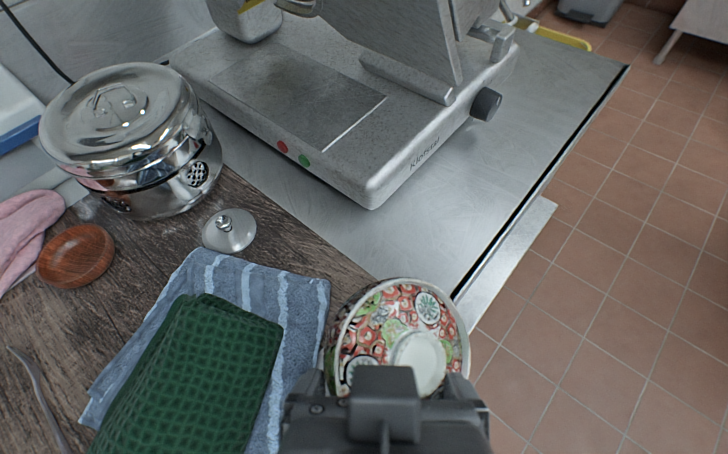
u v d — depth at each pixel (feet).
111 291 1.371
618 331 3.996
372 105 1.491
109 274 1.412
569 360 3.861
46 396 1.175
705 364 3.764
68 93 1.358
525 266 4.489
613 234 4.663
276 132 1.501
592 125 5.759
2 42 1.677
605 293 4.241
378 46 1.482
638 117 5.798
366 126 1.442
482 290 1.616
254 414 0.963
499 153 1.647
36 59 1.802
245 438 0.941
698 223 4.679
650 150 5.404
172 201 1.423
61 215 1.591
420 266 1.358
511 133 1.712
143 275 1.401
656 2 7.353
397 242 1.421
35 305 1.357
